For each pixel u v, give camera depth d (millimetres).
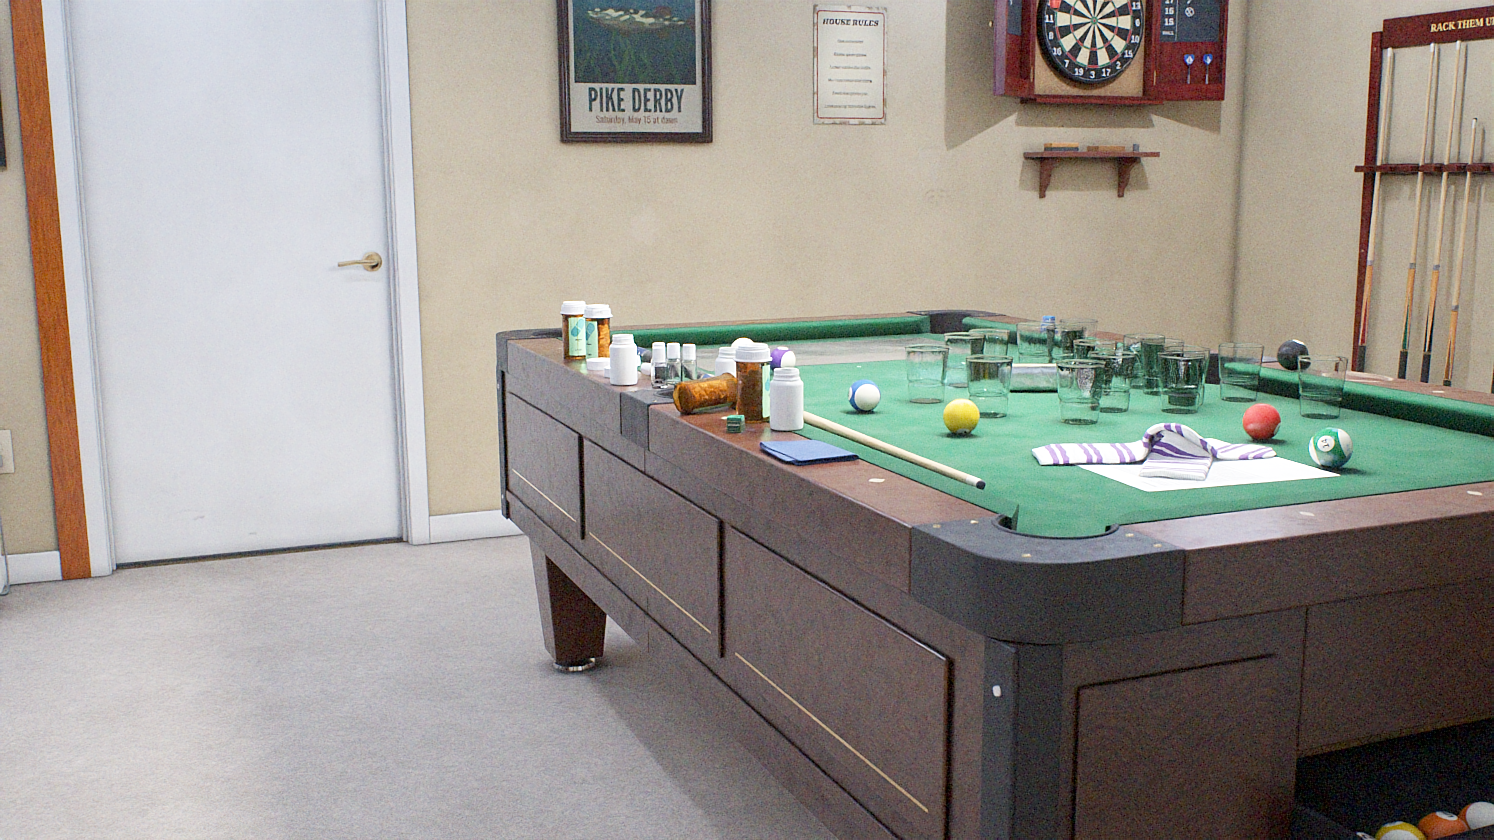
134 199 4235
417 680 3373
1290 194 5392
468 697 3260
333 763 2892
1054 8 2296
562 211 4646
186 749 2965
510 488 3393
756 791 2749
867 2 4930
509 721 3114
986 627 1367
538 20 4519
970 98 5140
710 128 4768
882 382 2824
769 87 4845
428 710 3181
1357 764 1751
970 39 5102
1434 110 4744
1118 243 5478
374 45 4422
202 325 4363
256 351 4435
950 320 3784
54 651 3591
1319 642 1484
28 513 4186
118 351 4285
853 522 1611
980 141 5183
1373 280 5045
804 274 5004
